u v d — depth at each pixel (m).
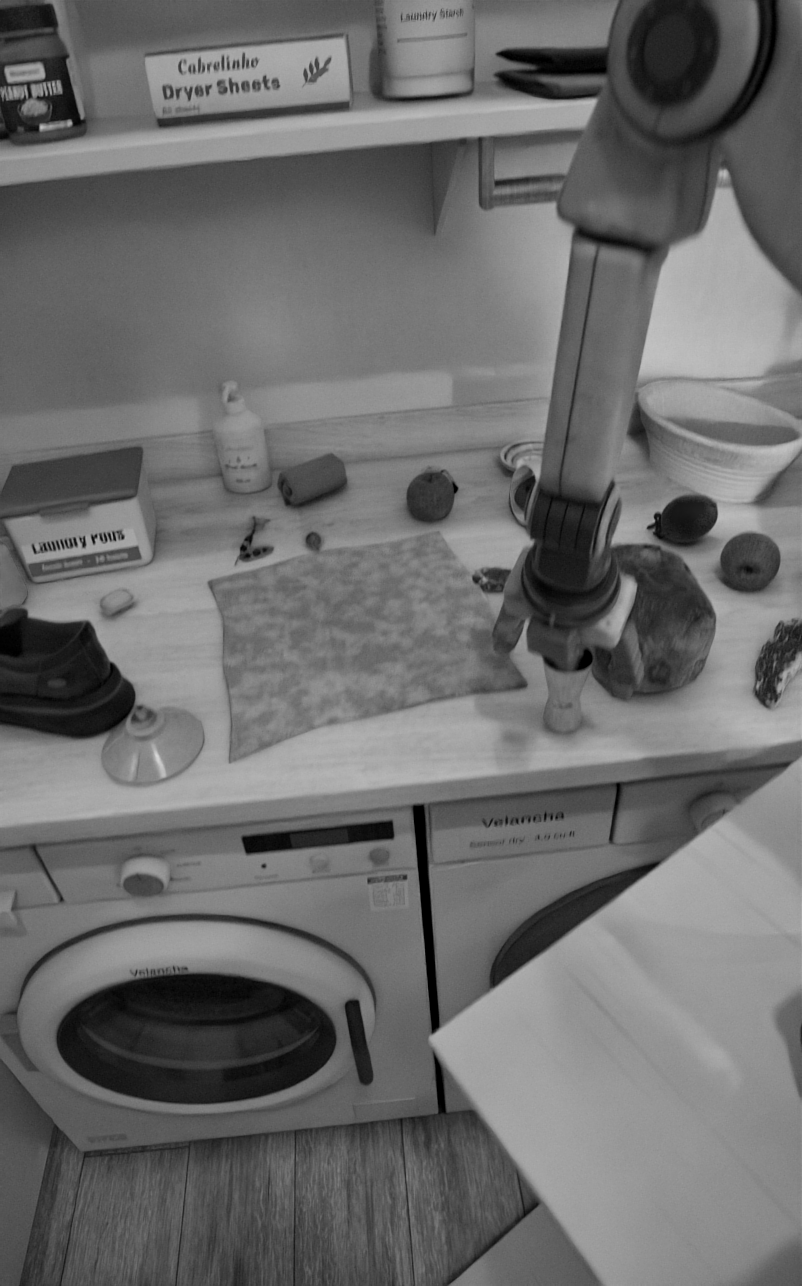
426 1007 1.093
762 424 1.102
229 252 1.059
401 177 1.020
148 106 0.951
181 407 1.184
